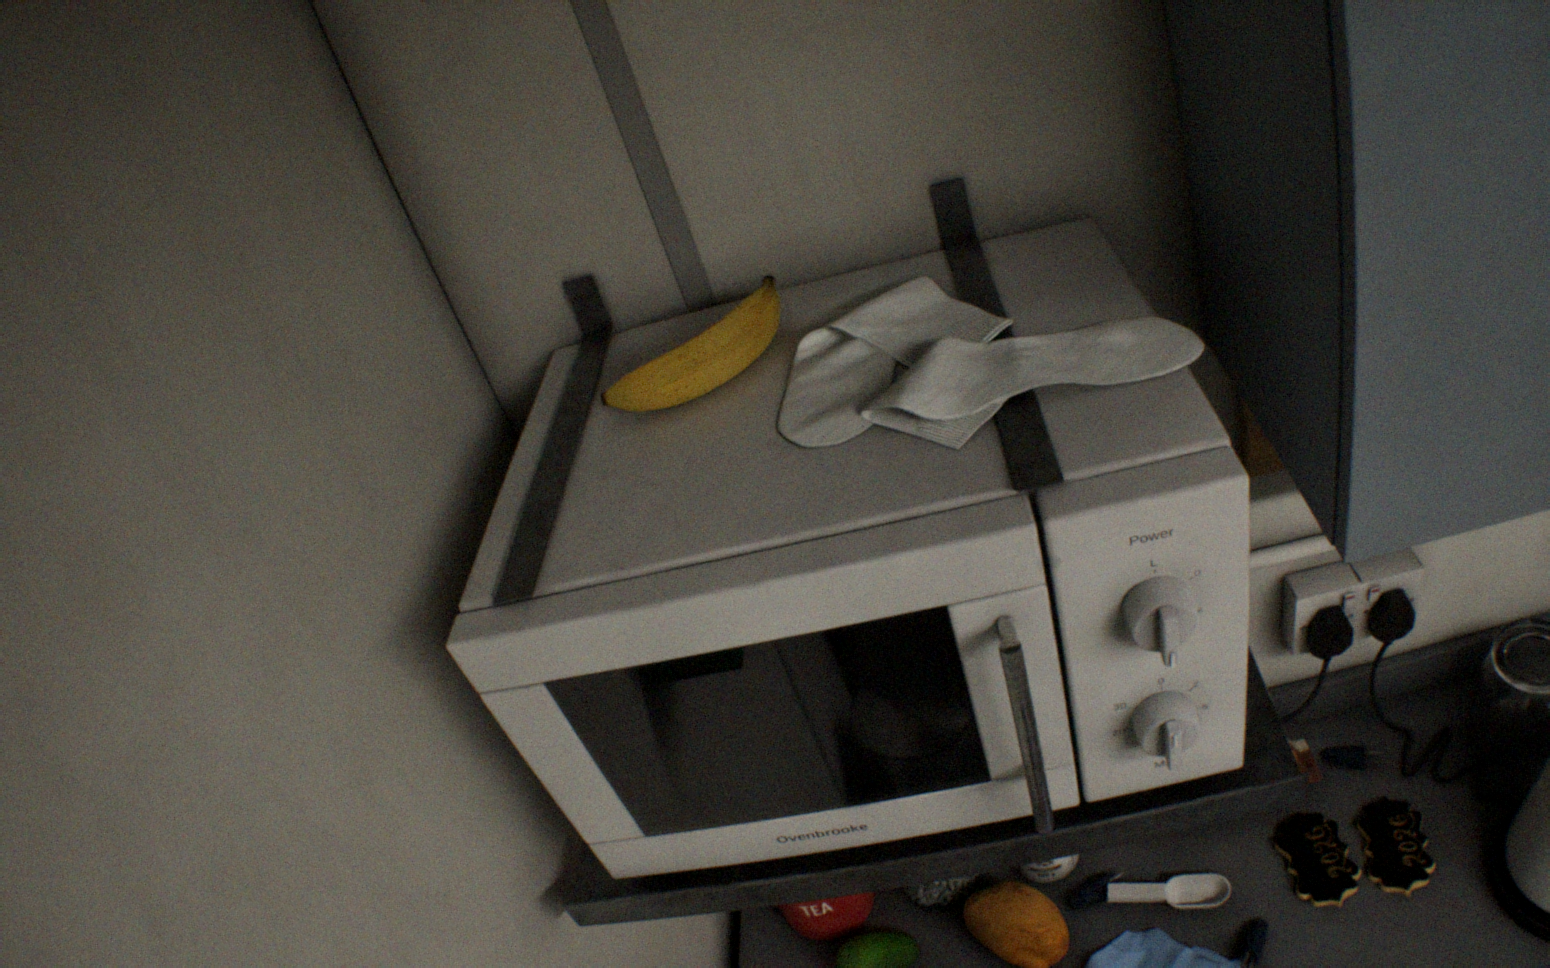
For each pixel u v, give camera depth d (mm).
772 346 746
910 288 729
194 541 484
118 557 427
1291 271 581
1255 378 716
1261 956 920
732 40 711
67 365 415
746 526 585
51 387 403
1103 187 773
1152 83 720
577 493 664
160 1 510
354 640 608
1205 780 664
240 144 579
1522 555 996
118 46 472
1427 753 1022
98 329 439
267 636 526
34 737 354
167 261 498
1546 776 798
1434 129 436
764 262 818
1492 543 985
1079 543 527
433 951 595
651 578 575
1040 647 572
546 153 763
